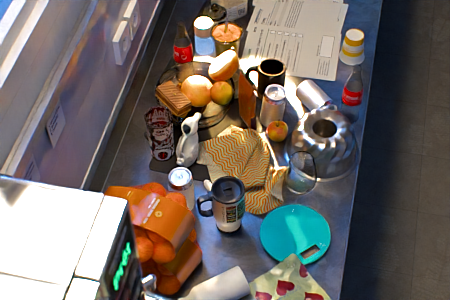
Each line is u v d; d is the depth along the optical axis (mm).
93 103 2038
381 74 3685
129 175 2193
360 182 3289
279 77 2273
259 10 2618
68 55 1748
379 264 3037
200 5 2643
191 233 2011
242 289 1883
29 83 1620
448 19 3917
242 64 2459
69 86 1849
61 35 1750
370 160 3362
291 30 2551
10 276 896
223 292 1873
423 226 3144
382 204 3216
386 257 3057
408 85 3637
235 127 2265
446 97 3584
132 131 2295
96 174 2091
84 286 887
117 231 935
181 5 2645
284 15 2600
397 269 3022
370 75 2420
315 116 2178
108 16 2047
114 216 947
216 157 2215
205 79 2262
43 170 1771
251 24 2573
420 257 3054
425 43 3812
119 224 941
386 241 3103
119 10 2130
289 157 2214
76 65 1872
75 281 891
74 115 1913
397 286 2975
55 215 948
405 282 2985
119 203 959
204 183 2161
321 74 2425
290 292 1949
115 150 2228
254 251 2028
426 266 3028
